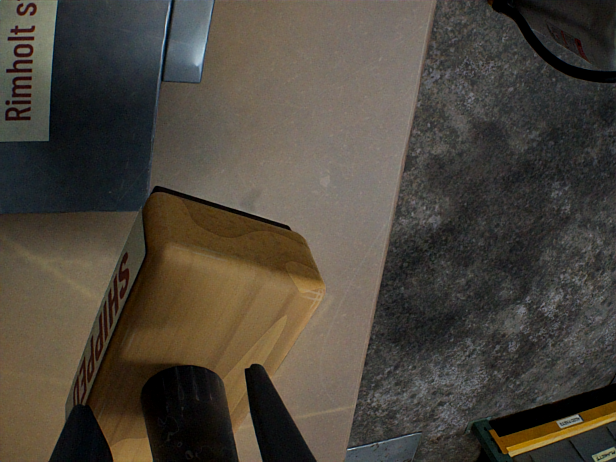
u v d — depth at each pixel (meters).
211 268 0.109
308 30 0.167
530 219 1.610
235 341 0.122
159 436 0.111
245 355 0.125
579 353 2.115
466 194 1.474
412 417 1.942
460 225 1.526
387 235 0.224
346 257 0.222
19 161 0.138
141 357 0.116
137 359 0.116
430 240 1.517
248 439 0.262
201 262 0.108
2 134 0.131
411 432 1.993
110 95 0.139
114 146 0.147
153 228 0.108
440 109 1.304
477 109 1.339
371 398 1.801
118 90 0.139
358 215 0.213
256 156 0.185
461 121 1.343
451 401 1.972
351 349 0.252
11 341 0.187
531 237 1.653
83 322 0.194
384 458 2.018
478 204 1.508
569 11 0.933
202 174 0.181
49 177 0.144
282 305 0.120
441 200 1.455
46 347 0.194
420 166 1.374
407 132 0.201
